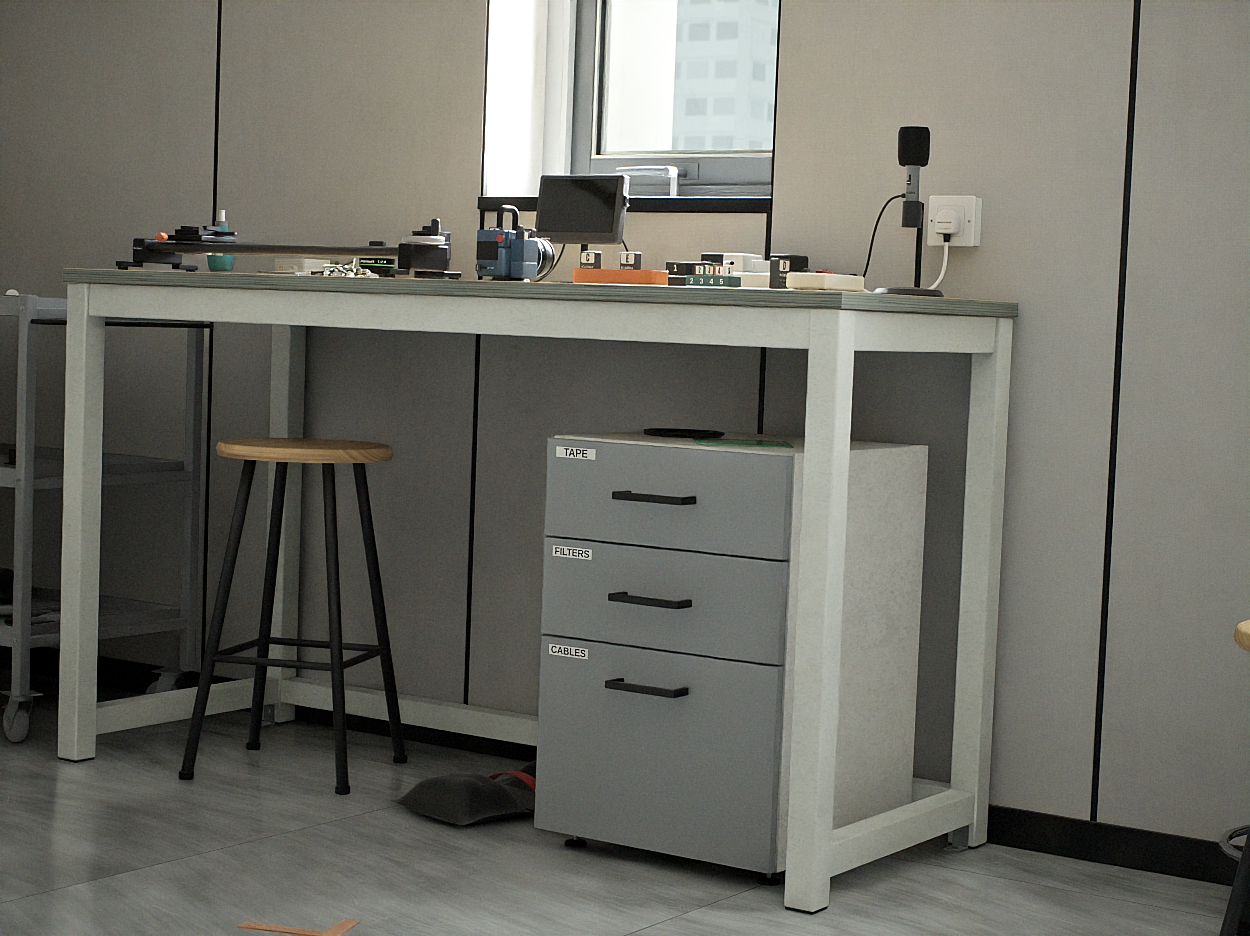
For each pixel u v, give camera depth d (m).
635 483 3.464
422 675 4.430
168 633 4.819
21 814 3.690
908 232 3.802
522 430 4.271
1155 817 3.595
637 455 3.460
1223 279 3.501
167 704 4.295
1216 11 3.492
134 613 4.478
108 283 4.031
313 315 3.756
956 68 3.741
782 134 3.931
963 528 3.690
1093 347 3.624
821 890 3.268
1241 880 2.977
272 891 3.269
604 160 4.404
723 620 3.383
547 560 3.563
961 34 3.734
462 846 3.588
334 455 3.940
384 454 4.029
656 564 3.447
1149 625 3.589
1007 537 3.721
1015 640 3.719
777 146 3.938
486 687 4.342
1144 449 3.583
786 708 3.358
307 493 4.582
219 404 4.710
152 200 4.798
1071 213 3.637
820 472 3.218
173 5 4.743
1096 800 3.652
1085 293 3.629
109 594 4.915
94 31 4.878
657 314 3.373
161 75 4.770
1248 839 2.983
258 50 4.613
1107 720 3.634
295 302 3.777
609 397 4.156
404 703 4.372
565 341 4.207
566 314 3.466
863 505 3.516
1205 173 3.511
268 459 3.931
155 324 4.376
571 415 4.206
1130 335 3.589
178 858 3.441
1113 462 3.615
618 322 3.413
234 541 4.014
